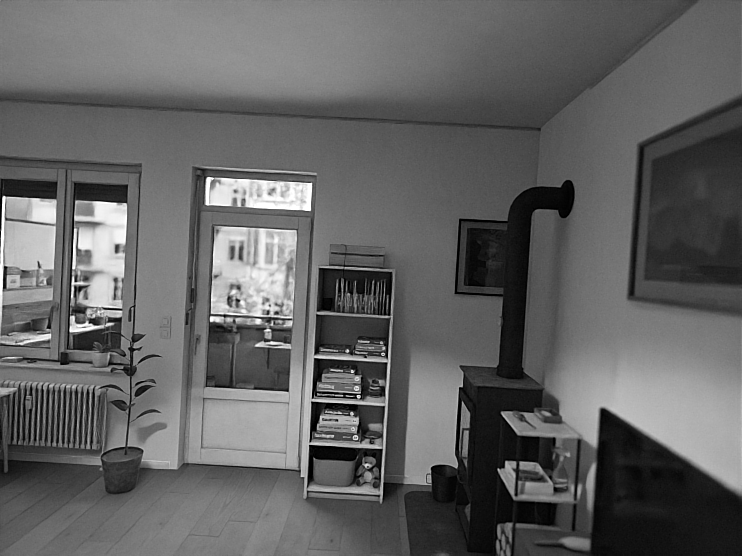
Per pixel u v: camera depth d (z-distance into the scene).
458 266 3.736
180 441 3.844
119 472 3.352
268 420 3.918
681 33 1.975
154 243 3.774
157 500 3.320
